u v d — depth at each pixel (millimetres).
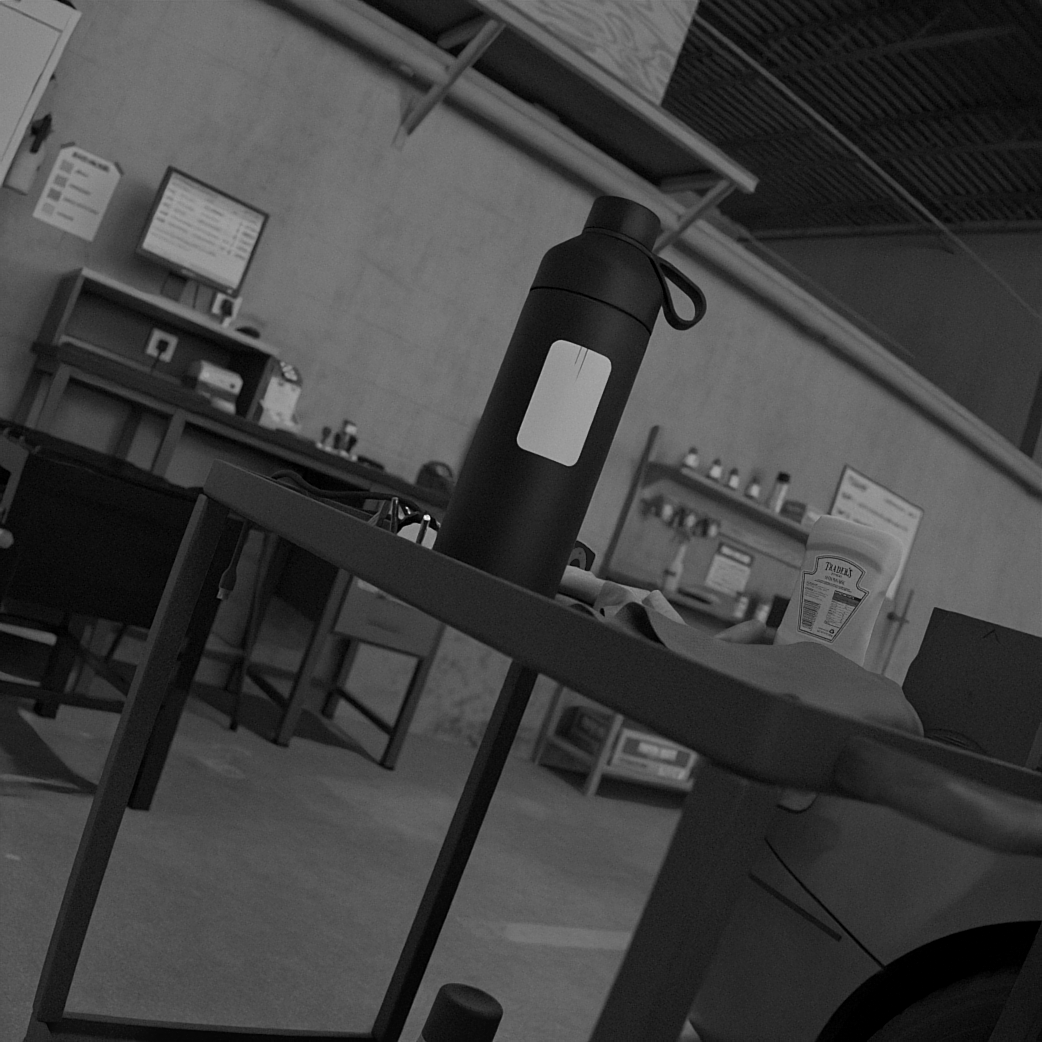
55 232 3147
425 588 578
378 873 2413
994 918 1004
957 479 5843
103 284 2890
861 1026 1216
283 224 3549
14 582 1892
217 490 873
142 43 3179
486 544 657
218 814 2393
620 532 4506
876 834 1191
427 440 3987
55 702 2007
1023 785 506
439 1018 867
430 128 3779
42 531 1913
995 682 649
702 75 10214
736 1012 1306
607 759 4254
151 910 1757
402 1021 1107
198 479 3537
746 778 383
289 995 1648
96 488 1970
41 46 2618
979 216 10825
